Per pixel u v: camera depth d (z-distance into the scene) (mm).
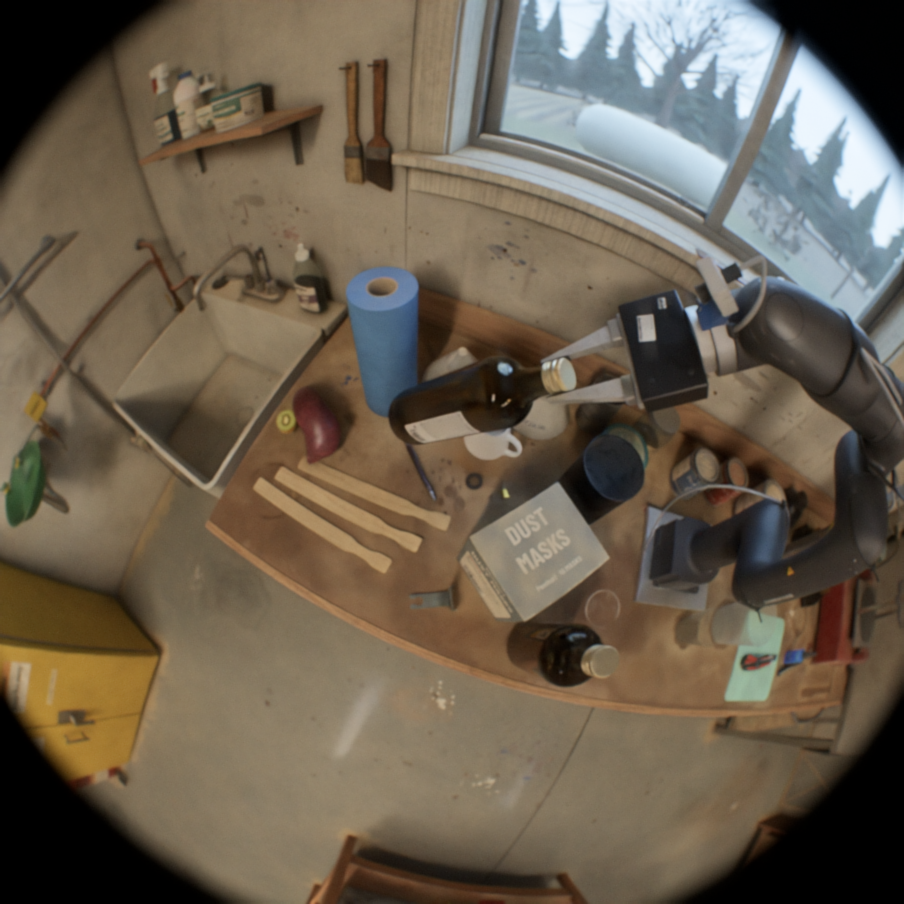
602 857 613
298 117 393
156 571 1211
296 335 915
